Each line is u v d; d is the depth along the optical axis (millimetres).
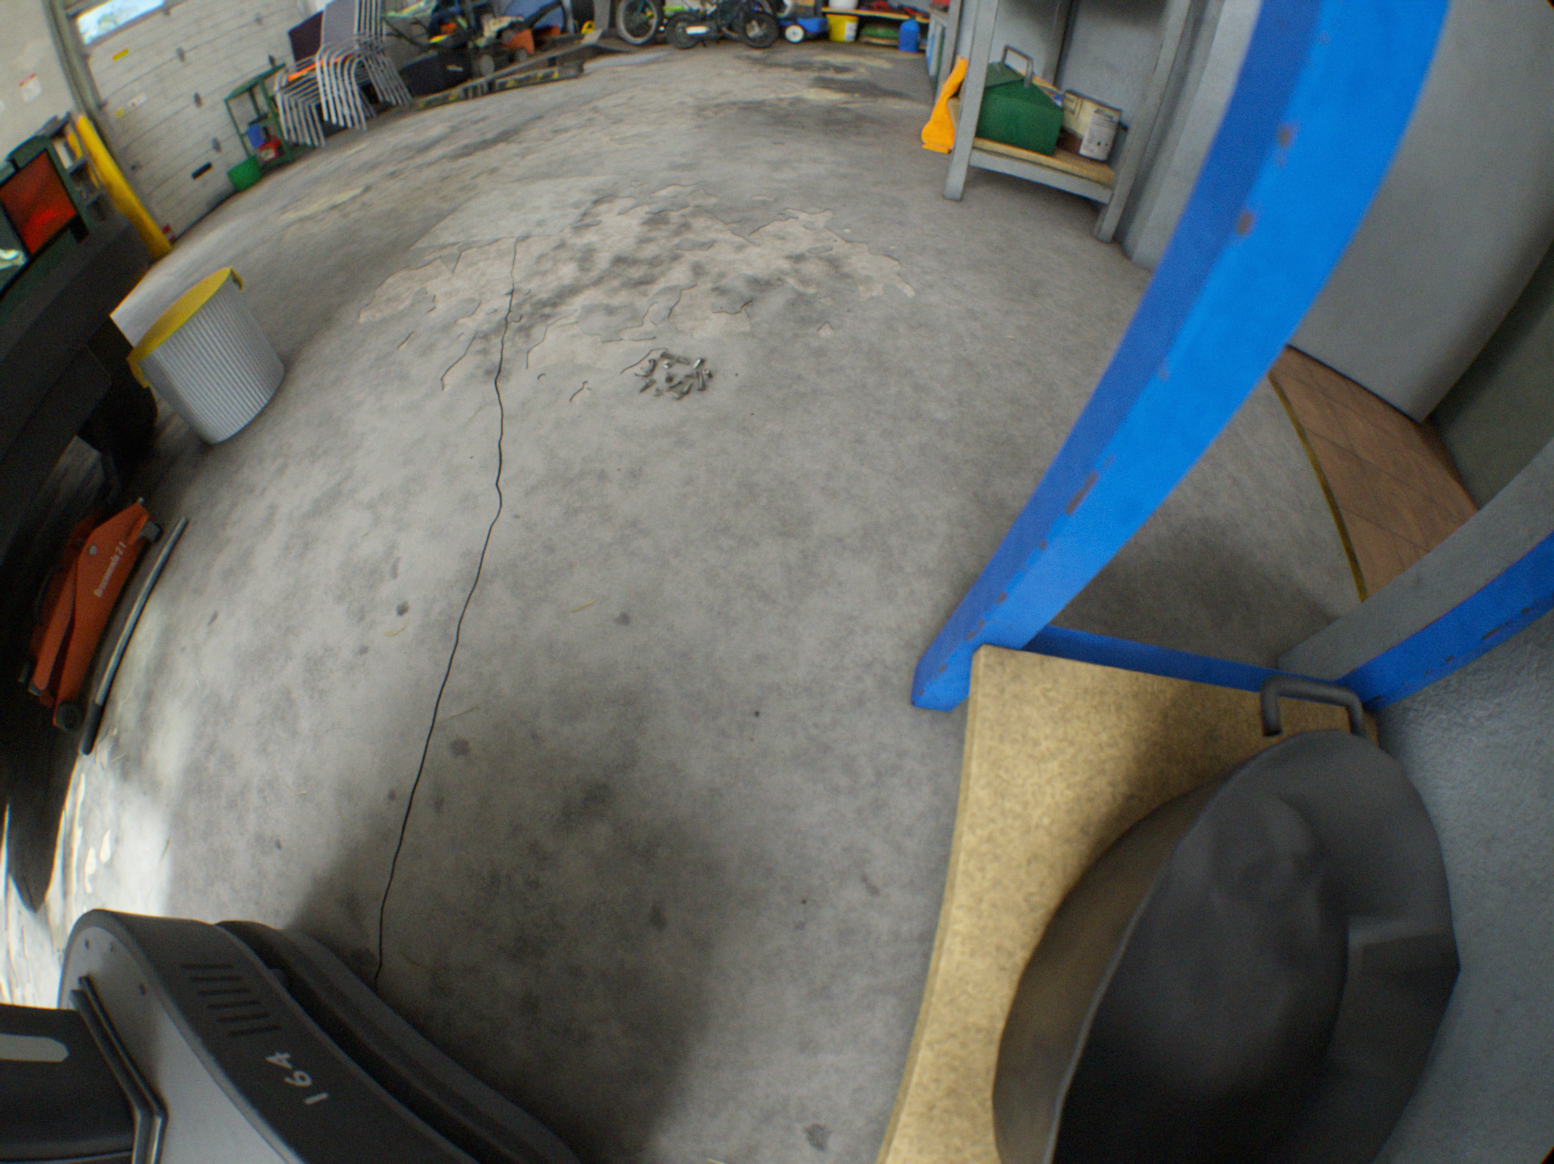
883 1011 343
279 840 386
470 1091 252
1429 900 133
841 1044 330
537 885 394
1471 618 174
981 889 259
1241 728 294
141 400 621
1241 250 96
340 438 664
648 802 434
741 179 1075
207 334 551
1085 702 311
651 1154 273
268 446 671
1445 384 643
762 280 820
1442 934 111
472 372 718
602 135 1374
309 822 401
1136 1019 203
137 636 492
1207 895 236
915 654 500
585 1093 301
